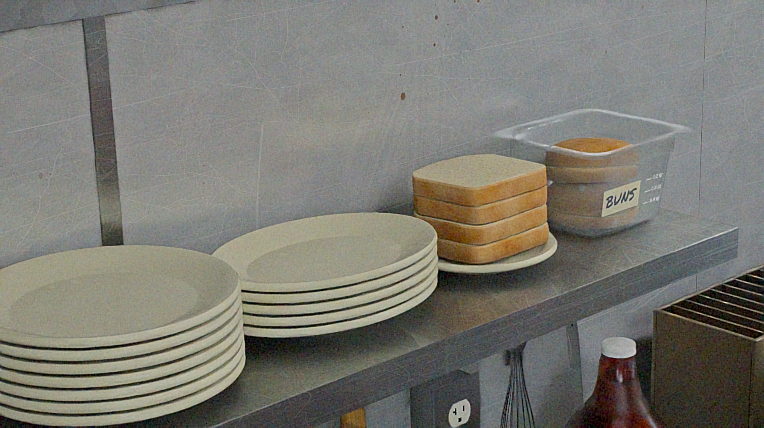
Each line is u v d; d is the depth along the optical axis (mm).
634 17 1856
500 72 1715
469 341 1393
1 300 1266
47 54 1323
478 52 1685
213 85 1450
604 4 1813
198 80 1437
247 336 1388
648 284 1562
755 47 2042
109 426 1213
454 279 1518
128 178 1406
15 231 1337
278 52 1495
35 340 1156
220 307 1211
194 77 1433
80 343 1150
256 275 1386
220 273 1294
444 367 1377
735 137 2053
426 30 1624
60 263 1338
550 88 1778
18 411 1186
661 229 1651
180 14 1408
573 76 1802
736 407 1804
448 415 1703
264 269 1402
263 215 1524
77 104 1353
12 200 1329
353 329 1378
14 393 1178
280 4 1484
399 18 1594
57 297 1280
